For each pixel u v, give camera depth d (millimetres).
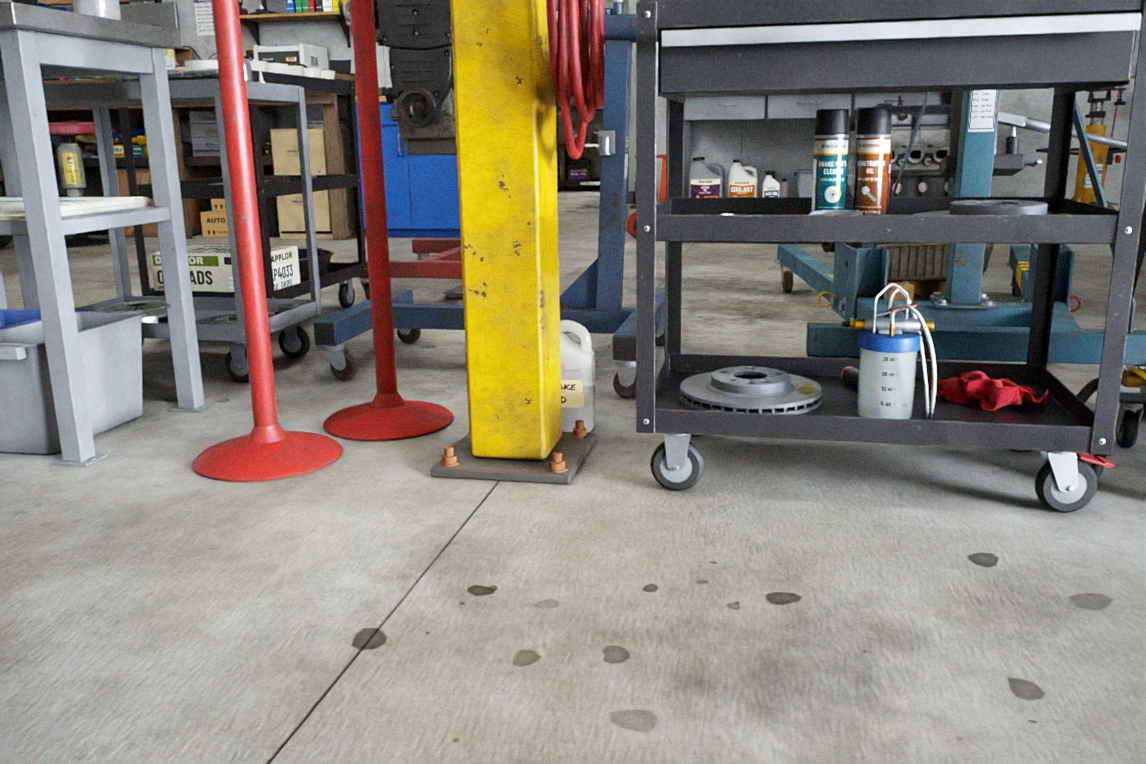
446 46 3689
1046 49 1471
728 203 2069
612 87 2576
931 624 1317
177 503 1802
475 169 1811
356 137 3732
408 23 3694
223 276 3182
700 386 1952
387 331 2224
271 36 6804
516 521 1692
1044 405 1866
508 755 1053
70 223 1979
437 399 2489
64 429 2017
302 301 2998
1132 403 1958
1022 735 1073
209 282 3197
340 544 1608
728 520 1681
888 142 1888
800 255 3702
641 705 1141
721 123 6329
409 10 3682
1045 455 1692
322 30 6720
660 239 1662
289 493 1844
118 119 7197
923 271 3691
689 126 6295
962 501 1750
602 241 2682
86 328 2381
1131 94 5808
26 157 1880
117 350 2261
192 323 2395
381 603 1401
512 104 1767
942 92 5729
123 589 1458
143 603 1413
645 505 1755
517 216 1816
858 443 2084
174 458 2058
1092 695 1146
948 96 5949
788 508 1731
